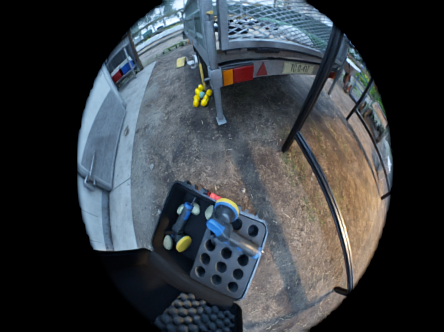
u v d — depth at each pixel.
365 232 0.481
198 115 0.934
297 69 0.551
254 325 0.350
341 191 0.656
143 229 0.580
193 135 0.849
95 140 0.482
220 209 0.408
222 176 0.726
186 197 0.667
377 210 0.519
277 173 0.727
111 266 0.149
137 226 0.583
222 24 0.240
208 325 0.188
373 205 0.556
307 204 0.640
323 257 0.496
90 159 0.407
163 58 1.852
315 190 0.674
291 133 0.624
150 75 1.483
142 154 0.803
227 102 0.986
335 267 0.445
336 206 0.421
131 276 0.212
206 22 0.215
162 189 0.692
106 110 0.636
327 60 0.233
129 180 0.707
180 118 0.930
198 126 0.885
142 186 0.694
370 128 1.004
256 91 1.056
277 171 0.733
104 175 0.579
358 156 0.779
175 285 0.328
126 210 0.613
